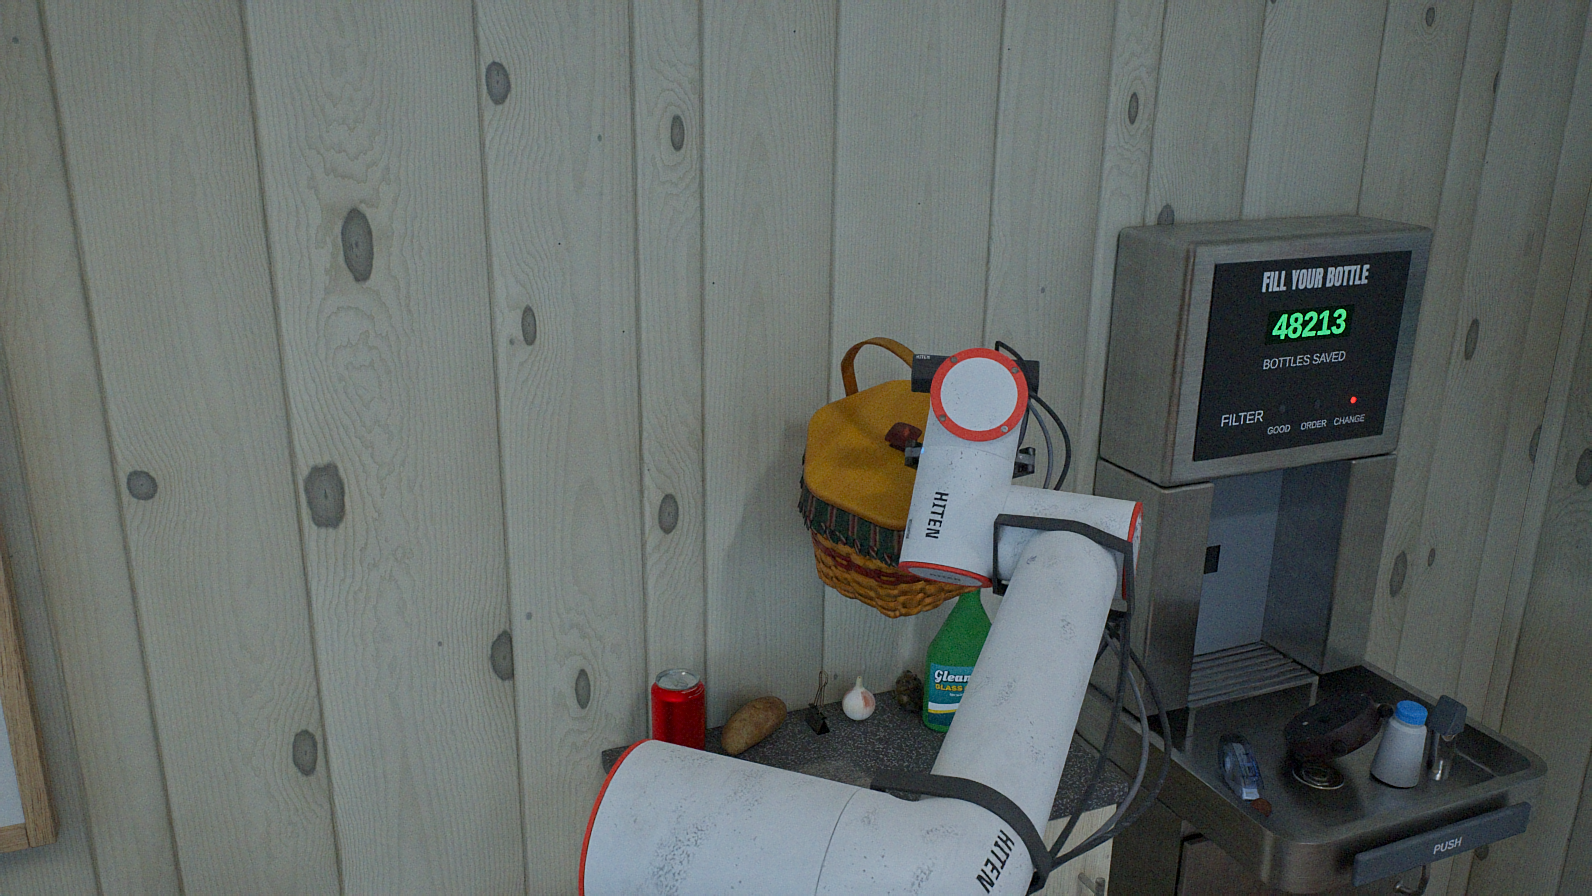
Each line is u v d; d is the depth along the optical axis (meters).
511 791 1.593
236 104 1.250
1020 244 1.665
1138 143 1.694
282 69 1.257
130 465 1.305
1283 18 1.732
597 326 1.464
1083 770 1.596
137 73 1.208
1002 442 1.043
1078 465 1.812
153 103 1.221
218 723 1.418
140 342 1.276
